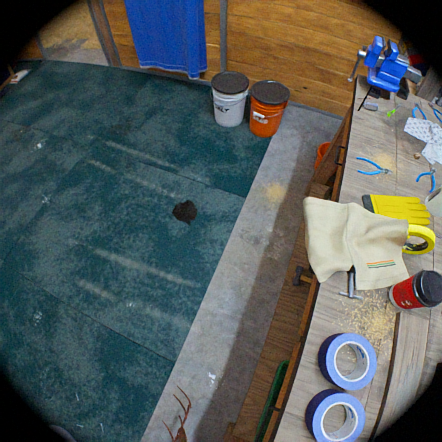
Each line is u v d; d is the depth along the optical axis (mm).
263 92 1738
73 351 1289
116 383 1219
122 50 2280
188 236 1613
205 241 1595
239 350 1300
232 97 1777
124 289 1457
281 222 1653
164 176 1841
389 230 564
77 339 1320
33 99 2381
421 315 535
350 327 531
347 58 1643
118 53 2329
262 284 1464
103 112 2203
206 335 1338
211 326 1359
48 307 1400
